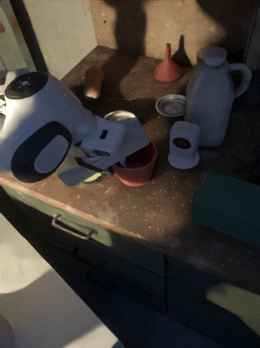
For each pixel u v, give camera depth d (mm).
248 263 667
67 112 531
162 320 1434
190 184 797
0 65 1480
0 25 1257
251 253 679
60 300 785
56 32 1335
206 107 749
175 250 697
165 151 870
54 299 787
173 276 891
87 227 921
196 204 669
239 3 872
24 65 1391
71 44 1346
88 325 745
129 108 989
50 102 504
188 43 1034
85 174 708
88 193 808
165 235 720
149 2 990
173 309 1175
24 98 488
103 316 1466
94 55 1179
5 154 501
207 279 786
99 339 725
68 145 542
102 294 1525
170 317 1299
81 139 582
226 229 690
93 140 593
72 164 664
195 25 977
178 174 819
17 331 751
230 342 1152
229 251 685
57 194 815
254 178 792
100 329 738
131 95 1026
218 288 797
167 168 834
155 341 1387
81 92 1057
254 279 647
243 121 911
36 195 842
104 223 765
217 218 672
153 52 1122
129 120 653
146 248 823
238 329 984
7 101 504
